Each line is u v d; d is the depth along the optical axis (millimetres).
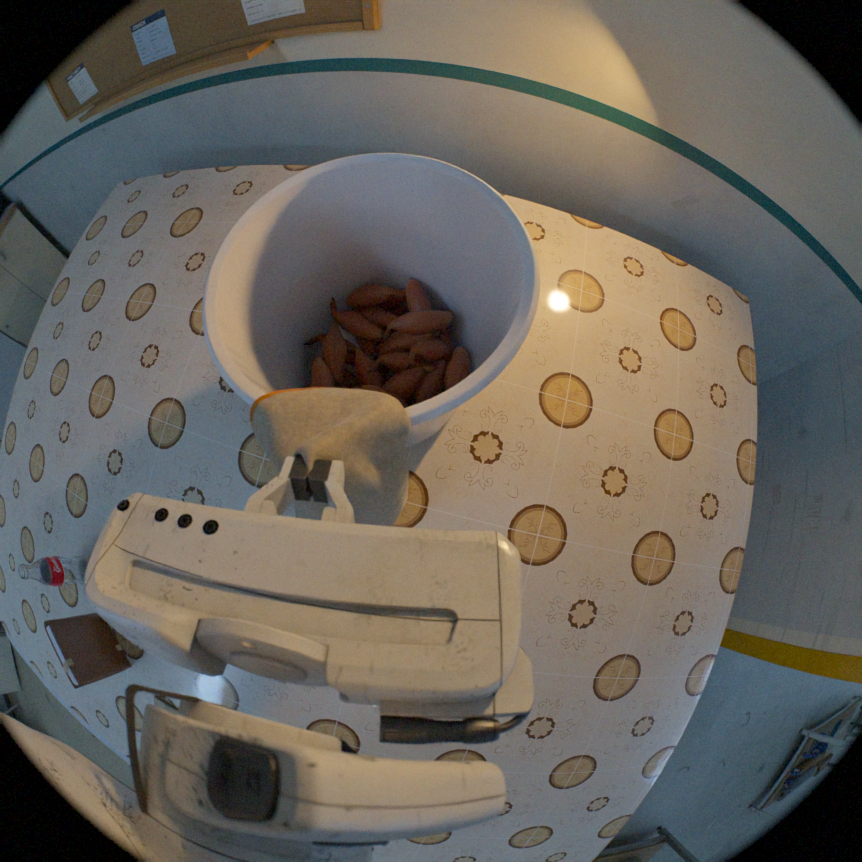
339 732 430
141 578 127
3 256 812
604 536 502
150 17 193
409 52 434
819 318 602
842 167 214
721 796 964
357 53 443
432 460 519
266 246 340
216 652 124
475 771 68
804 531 660
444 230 389
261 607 131
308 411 256
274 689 441
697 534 504
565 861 345
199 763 56
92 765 54
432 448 522
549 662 463
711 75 267
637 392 549
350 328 480
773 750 1014
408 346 477
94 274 582
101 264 587
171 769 53
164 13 205
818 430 688
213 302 279
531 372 549
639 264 602
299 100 570
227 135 675
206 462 508
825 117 152
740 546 499
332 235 400
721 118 340
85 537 469
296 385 456
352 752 113
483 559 155
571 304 576
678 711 436
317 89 539
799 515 700
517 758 425
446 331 524
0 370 1078
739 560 494
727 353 573
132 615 103
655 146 479
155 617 105
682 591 485
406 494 332
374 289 475
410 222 398
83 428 510
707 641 465
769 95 220
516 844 370
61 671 390
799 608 571
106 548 126
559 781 411
